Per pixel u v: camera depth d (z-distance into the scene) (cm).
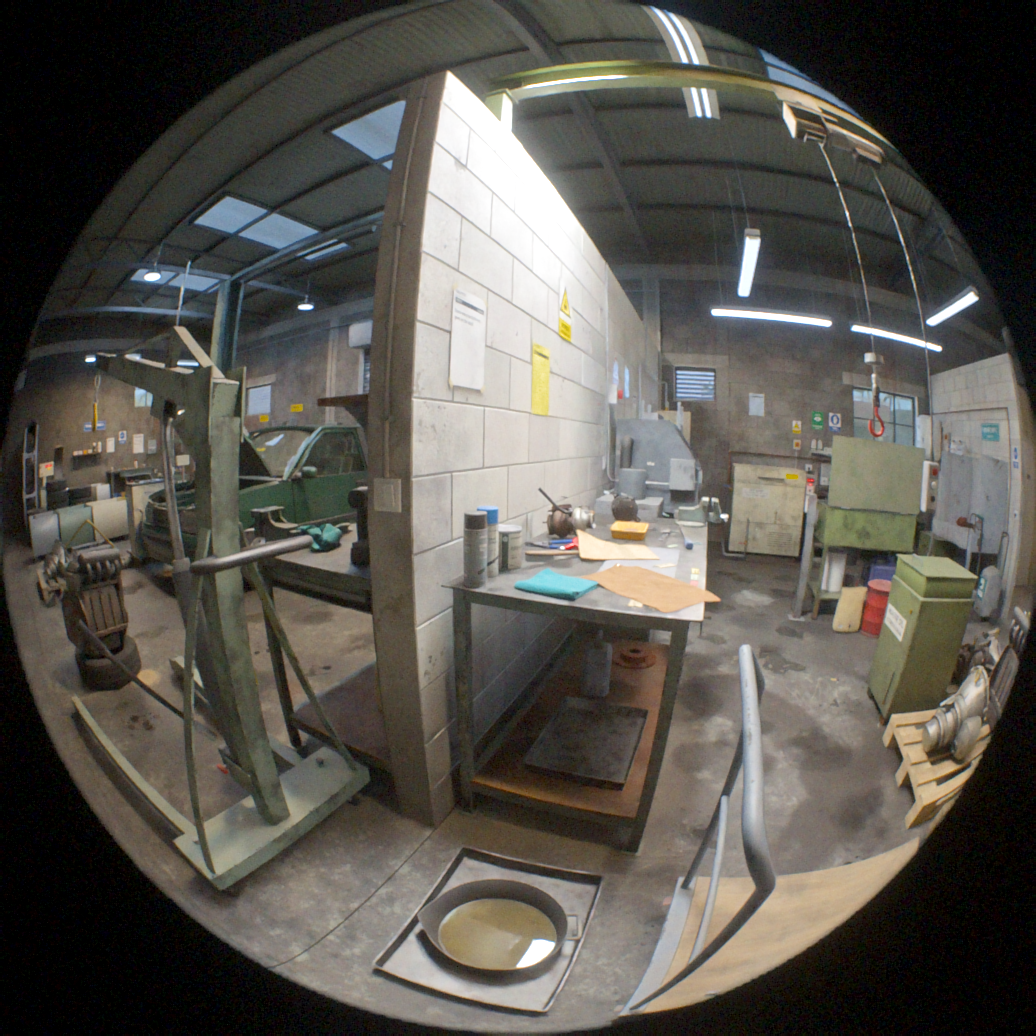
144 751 131.1
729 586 420.7
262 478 407.2
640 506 270.8
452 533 138.9
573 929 89.8
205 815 111.1
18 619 159.0
